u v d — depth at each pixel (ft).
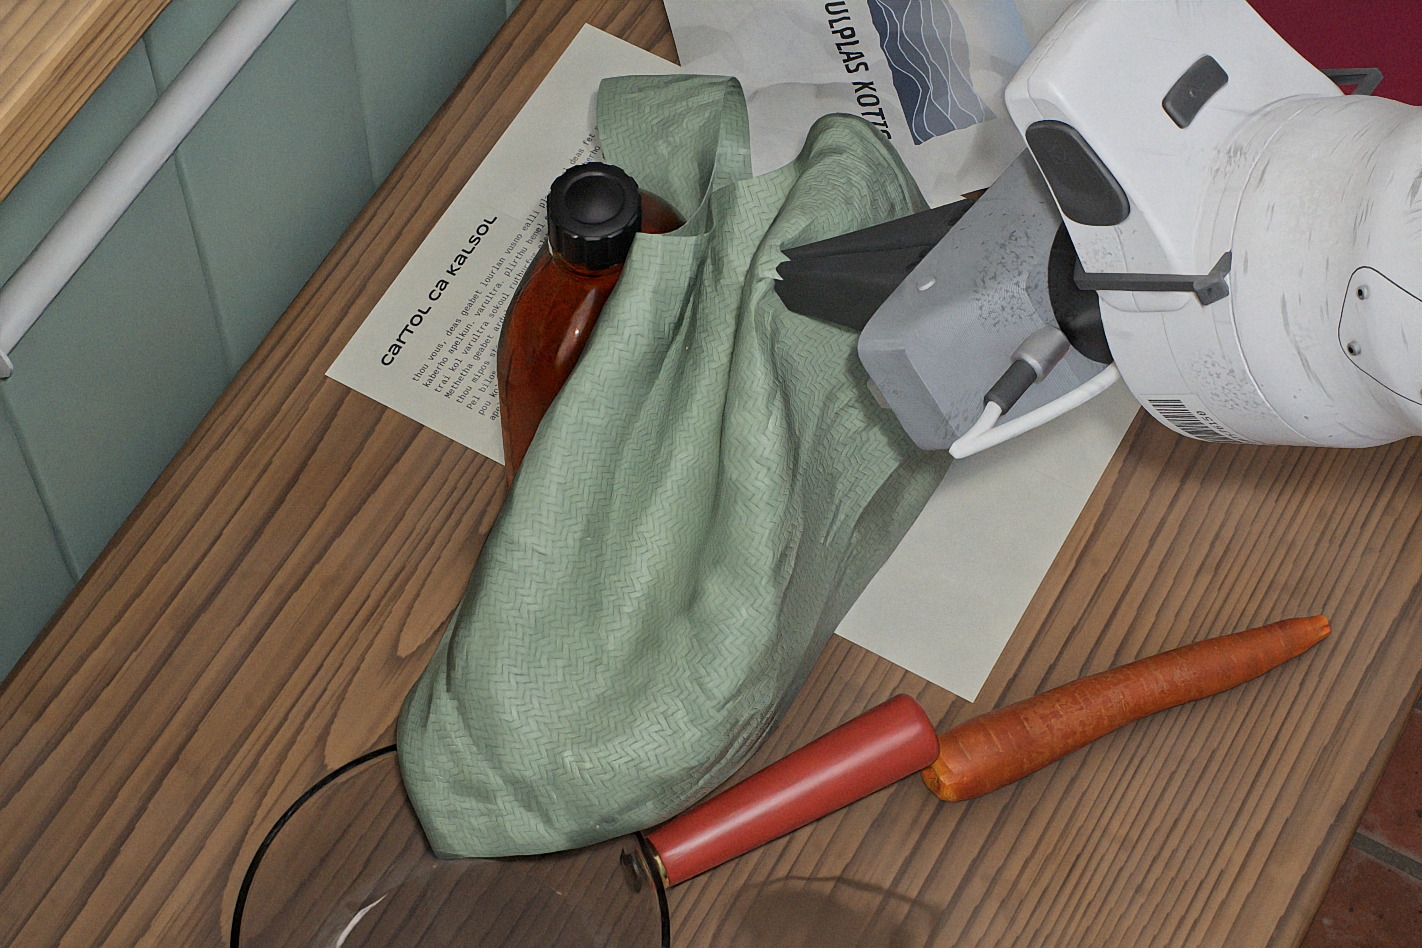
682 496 3.149
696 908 3.358
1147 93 2.219
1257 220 2.172
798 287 2.822
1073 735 3.405
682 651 3.019
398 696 3.489
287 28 3.500
